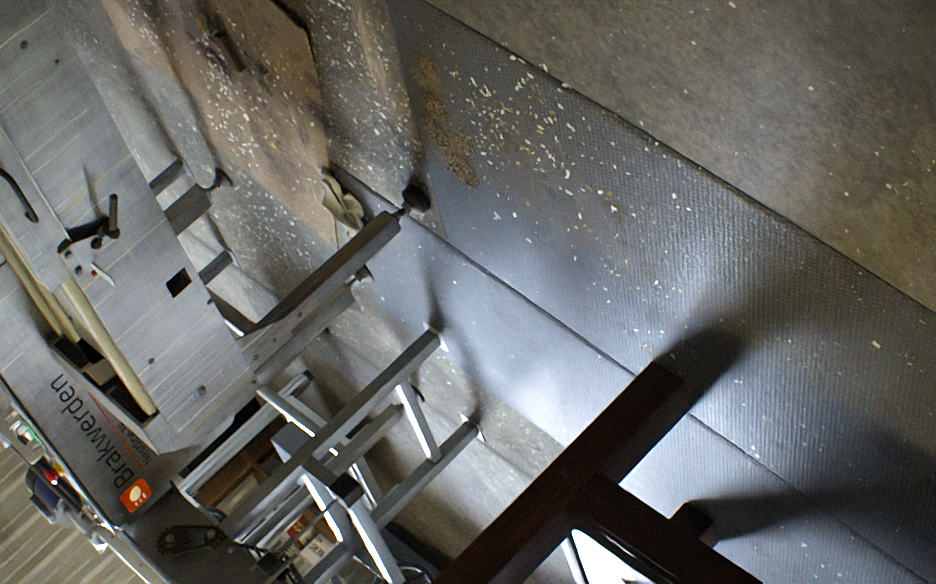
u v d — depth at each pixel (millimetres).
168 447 3214
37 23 2516
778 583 3453
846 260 2339
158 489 3847
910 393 2458
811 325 2551
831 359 2579
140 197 2851
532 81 2687
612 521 2920
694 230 2628
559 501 2968
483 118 2932
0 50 2488
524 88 2726
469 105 2937
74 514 4543
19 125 2585
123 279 2913
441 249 3568
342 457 4417
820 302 2479
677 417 3121
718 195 2488
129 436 3691
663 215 2673
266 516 6075
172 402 3157
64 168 2695
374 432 4447
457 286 3658
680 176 2537
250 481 6472
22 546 6558
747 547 3442
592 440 3038
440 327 3951
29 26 2507
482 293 3569
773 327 2655
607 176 2726
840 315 2459
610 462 3010
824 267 2396
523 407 3906
